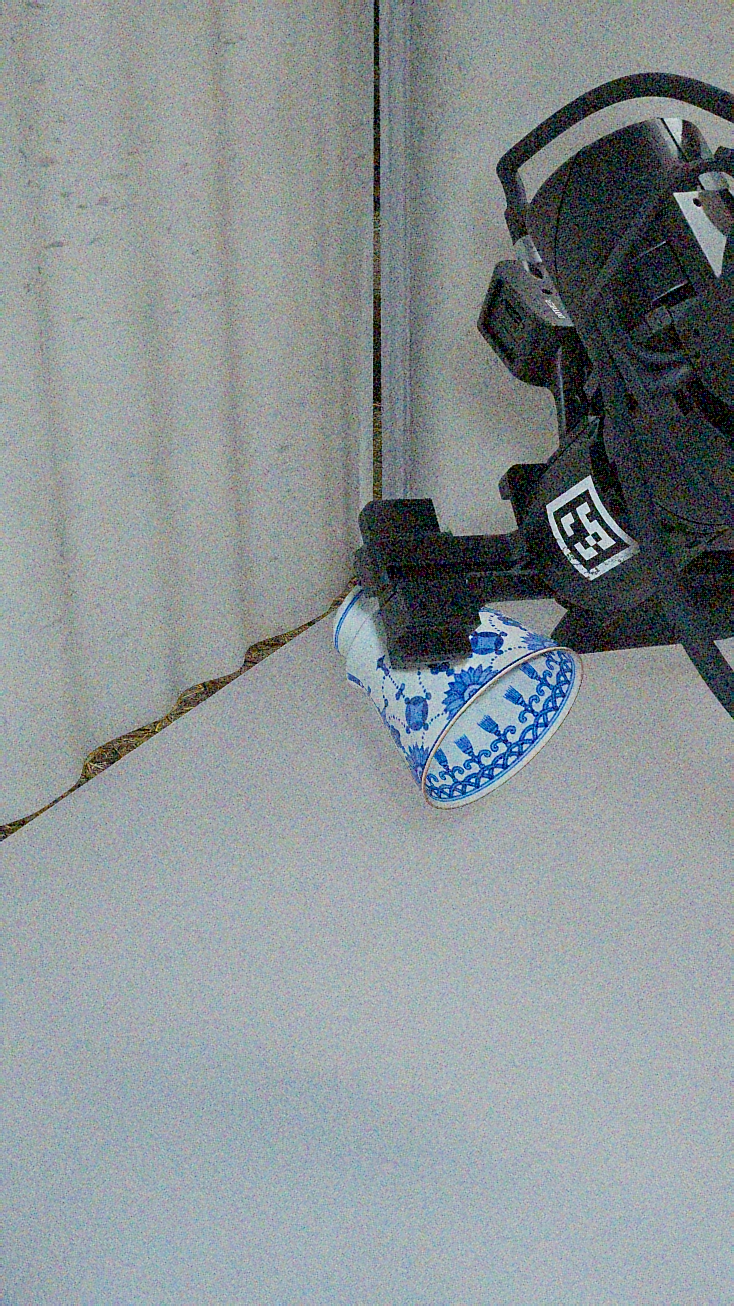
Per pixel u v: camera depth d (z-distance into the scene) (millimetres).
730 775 1015
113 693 1068
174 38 1012
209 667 1175
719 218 465
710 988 784
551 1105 698
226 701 1140
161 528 1083
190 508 1123
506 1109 695
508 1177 653
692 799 983
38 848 930
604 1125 684
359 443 1377
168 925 846
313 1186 649
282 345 1194
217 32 1061
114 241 980
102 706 1062
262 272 1161
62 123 929
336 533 1342
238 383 1165
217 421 1120
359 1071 722
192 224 1060
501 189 1284
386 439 1366
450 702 606
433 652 547
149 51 998
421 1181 651
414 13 1266
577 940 827
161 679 1105
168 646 1112
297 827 952
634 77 524
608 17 1202
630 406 490
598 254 481
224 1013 767
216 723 1102
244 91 1107
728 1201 638
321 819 962
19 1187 650
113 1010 771
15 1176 657
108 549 1034
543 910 857
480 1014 764
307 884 886
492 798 987
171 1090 710
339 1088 711
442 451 1372
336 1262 608
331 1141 676
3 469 898
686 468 425
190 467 1113
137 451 1037
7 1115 695
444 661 568
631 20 1193
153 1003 776
